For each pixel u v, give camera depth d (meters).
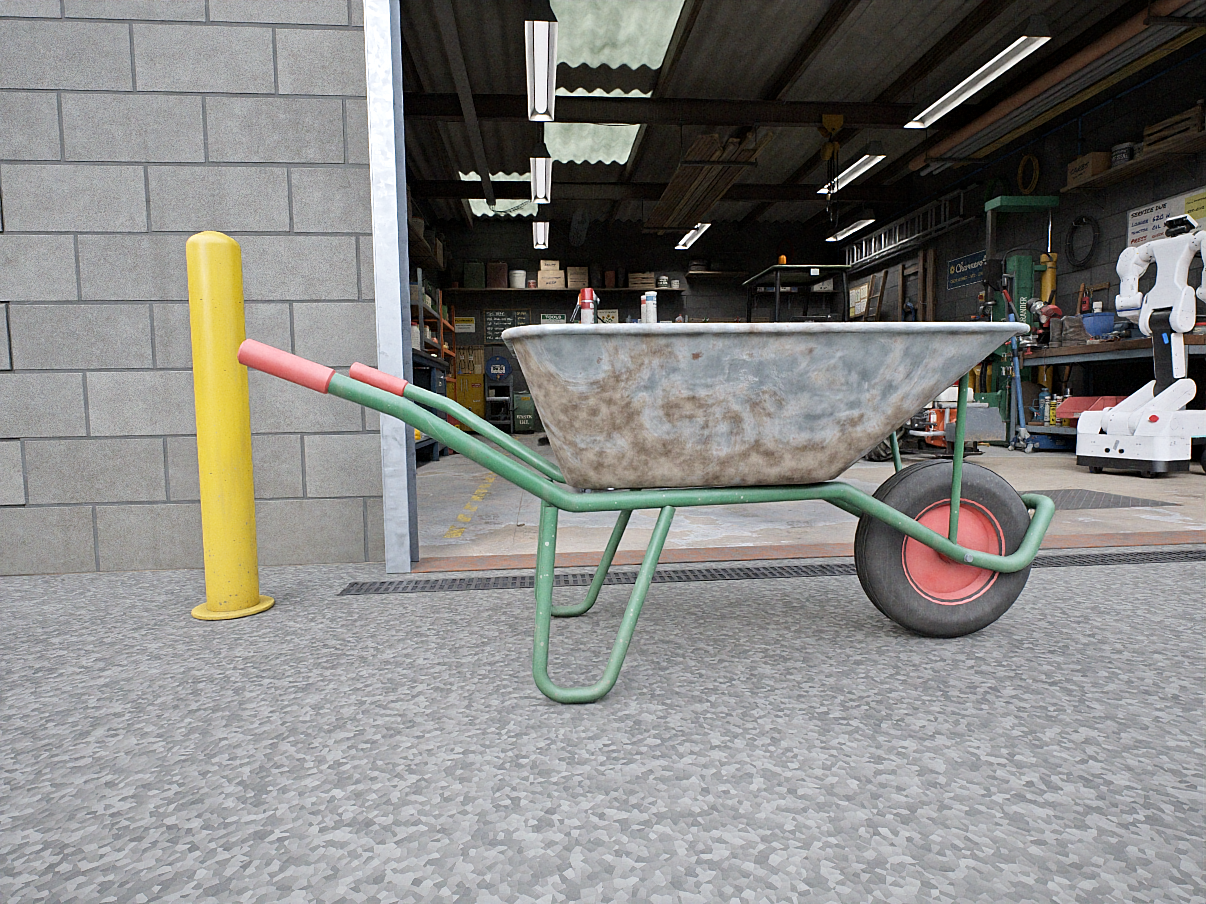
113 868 0.733
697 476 1.134
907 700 1.106
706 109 6.310
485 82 6.299
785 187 8.832
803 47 5.618
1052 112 5.515
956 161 6.535
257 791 0.875
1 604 1.742
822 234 11.402
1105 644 1.338
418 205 8.965
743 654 1.317
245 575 1.630
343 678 1.233
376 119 1.896
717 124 6.353
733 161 6.375
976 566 1.324
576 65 5.925
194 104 1.994
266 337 2.056
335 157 2.038
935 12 5.265
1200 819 0.786
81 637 1.479
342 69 2.022
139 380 2.033
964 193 7.835
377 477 2.114
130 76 1.974
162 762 0.951
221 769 0.930
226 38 1.989
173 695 1.172
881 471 4.474
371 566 2.086
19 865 0.740
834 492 1.202
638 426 1.083
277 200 2.032
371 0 1.874
